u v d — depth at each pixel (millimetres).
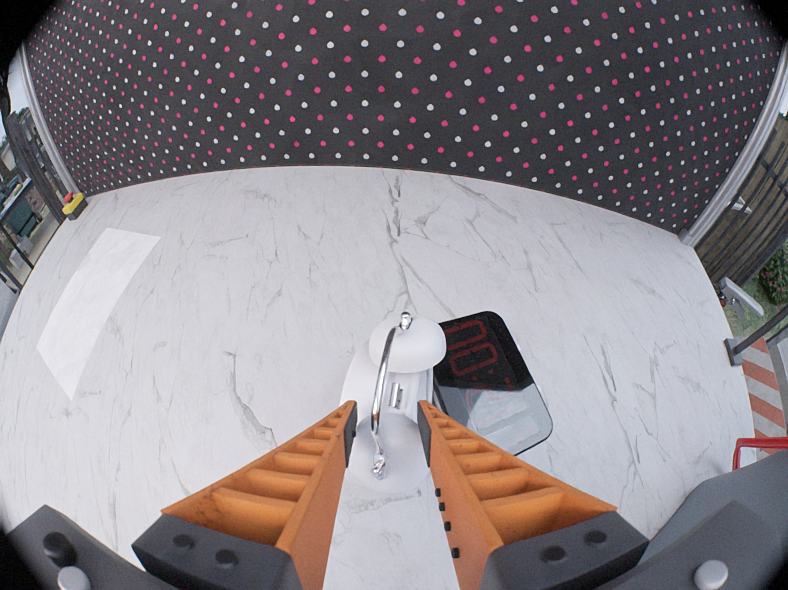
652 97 271
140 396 242
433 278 361
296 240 387
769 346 547
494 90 349
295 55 312
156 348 279
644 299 368
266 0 221
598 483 224
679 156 337
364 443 131
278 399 267
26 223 1364
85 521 119
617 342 323
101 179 458
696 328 343
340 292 342
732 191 311
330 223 408
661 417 261
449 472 70
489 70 323
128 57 218
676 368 300
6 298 920
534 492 51
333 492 73
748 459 188
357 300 338
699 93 214
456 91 361
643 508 197
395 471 126
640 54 219
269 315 319
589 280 379
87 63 169
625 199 463
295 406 265
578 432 259
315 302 333
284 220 409
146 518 163
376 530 205
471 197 462
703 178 347
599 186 455
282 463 71
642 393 281
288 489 58
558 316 341
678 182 384
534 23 242
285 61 319
